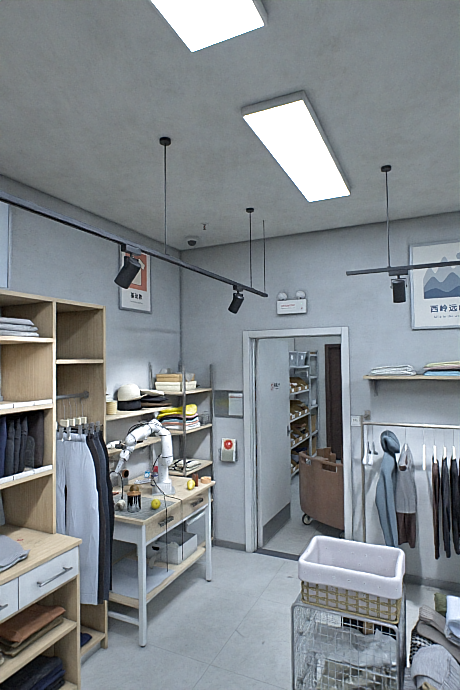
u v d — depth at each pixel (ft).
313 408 26.147
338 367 25.777
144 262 12.854
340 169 8.440
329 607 5.799
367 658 5.684
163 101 6.251
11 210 8.725
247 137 7.306
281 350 15.683
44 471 7.602
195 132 7.124
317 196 9.669
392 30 4.917
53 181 8.967
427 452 11.252
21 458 7.398
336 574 5.738
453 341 11.062
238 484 13.571
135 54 5.270
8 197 4.486
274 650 8.740
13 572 6.304
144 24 4.793
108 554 8.522
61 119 6.669
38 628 6.816
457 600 5.850
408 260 11.586
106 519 8.531
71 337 9.453
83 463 8.399
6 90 5.920
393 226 11.776
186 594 10.924
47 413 7.856
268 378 14.488
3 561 6.464
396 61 5.442
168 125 6.898
